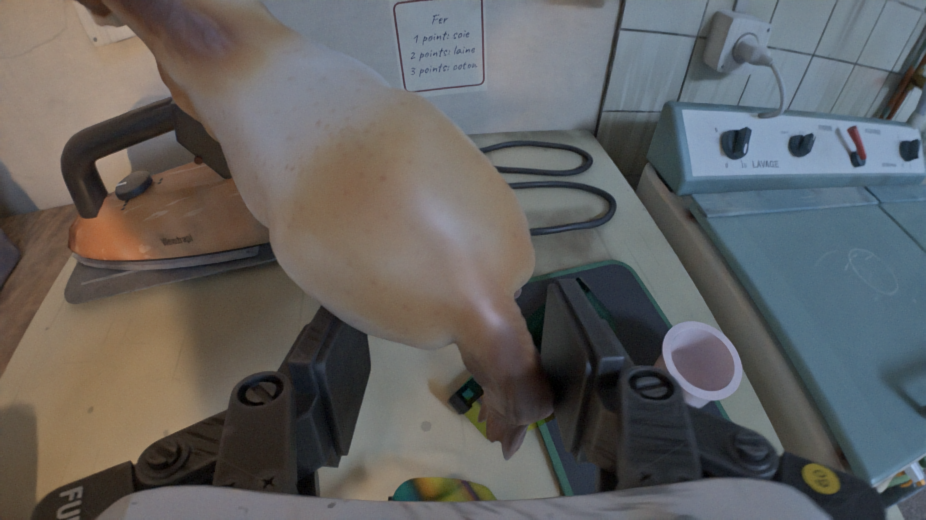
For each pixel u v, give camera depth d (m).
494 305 0.080
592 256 0.339
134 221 0.288
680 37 0.403
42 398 0.233
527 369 0.085
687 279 0.318
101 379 0.250
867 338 0.243
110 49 0.328
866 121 0.403
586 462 0.085
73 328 0.282
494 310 0.080
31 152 0.385
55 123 0.368
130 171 0.442
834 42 0.404
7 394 0.231
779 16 0.380
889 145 0.407
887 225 0.342
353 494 0.209
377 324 0.080
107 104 0.371
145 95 0.376
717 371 0.236
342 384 0.087
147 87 0.370
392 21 0.372
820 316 0.262
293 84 0.079
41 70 0.319
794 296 0.277
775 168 0.385
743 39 0.371
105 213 0.287
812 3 0.365
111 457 0.210
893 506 0.748
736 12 0.375
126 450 0.215
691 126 0.376
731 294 0.305
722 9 0.376
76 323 0.286
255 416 0.062
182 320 0.293
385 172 0.071
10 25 0.275
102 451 0.212
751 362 0.280
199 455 0.058
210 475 0.058
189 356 0.270
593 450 0.075
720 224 0.340
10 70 0.307
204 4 0.076
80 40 0.312
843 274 0.292
